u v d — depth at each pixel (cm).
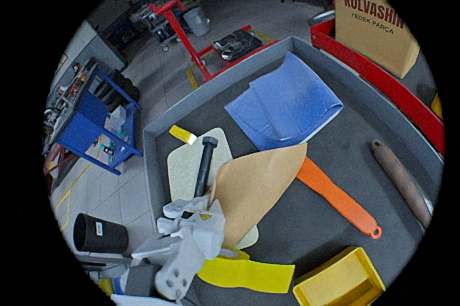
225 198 24.5
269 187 22.3
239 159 24.9
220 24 265.9
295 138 29.4
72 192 202.8
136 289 7.3
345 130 27.1
